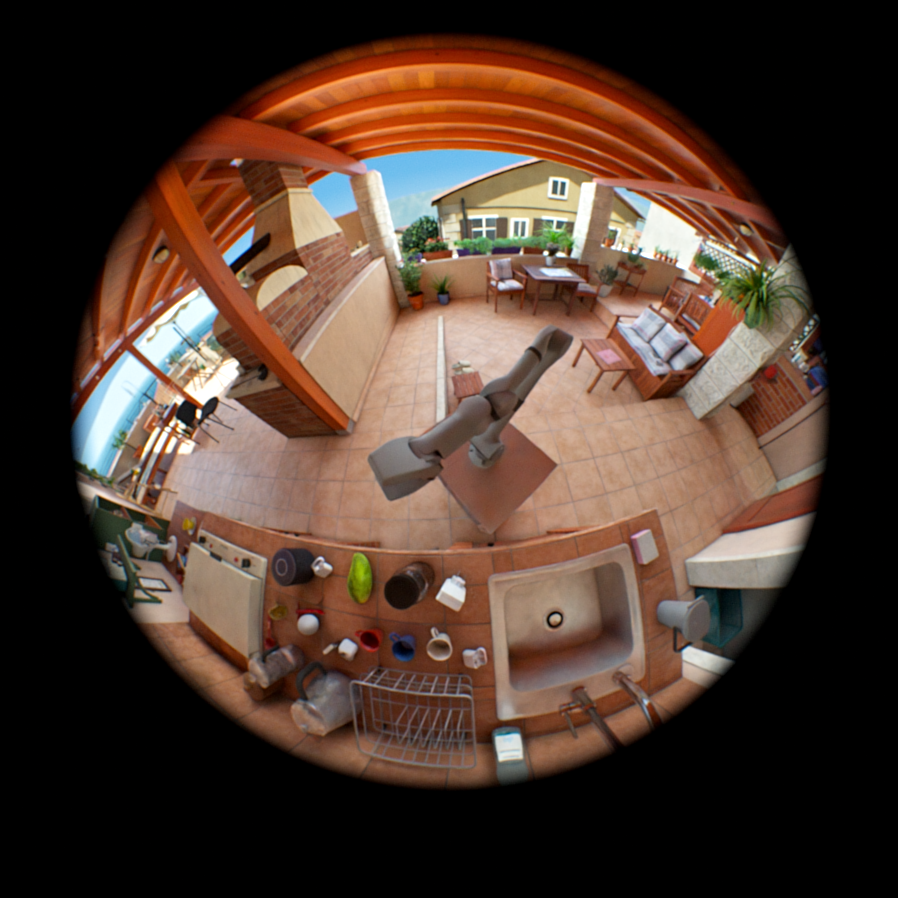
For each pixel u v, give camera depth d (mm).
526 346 2720
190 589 278
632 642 228
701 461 1133
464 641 330
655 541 377
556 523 1182
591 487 1278
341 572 454
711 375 1149
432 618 374
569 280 2530
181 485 1591
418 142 1464
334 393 1597
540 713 161
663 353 1613
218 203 794
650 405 1593
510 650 378
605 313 2878
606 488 1249
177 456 1969
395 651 295
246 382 1187
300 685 158
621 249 2673
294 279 1211
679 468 1171
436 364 2420
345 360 1807
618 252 2696
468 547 804
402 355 2680
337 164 1179
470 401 390
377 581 441
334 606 390
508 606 471
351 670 270
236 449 1886
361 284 2154
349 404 1837
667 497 1074
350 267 2134
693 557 726
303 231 1202
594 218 2255
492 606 378
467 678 263
